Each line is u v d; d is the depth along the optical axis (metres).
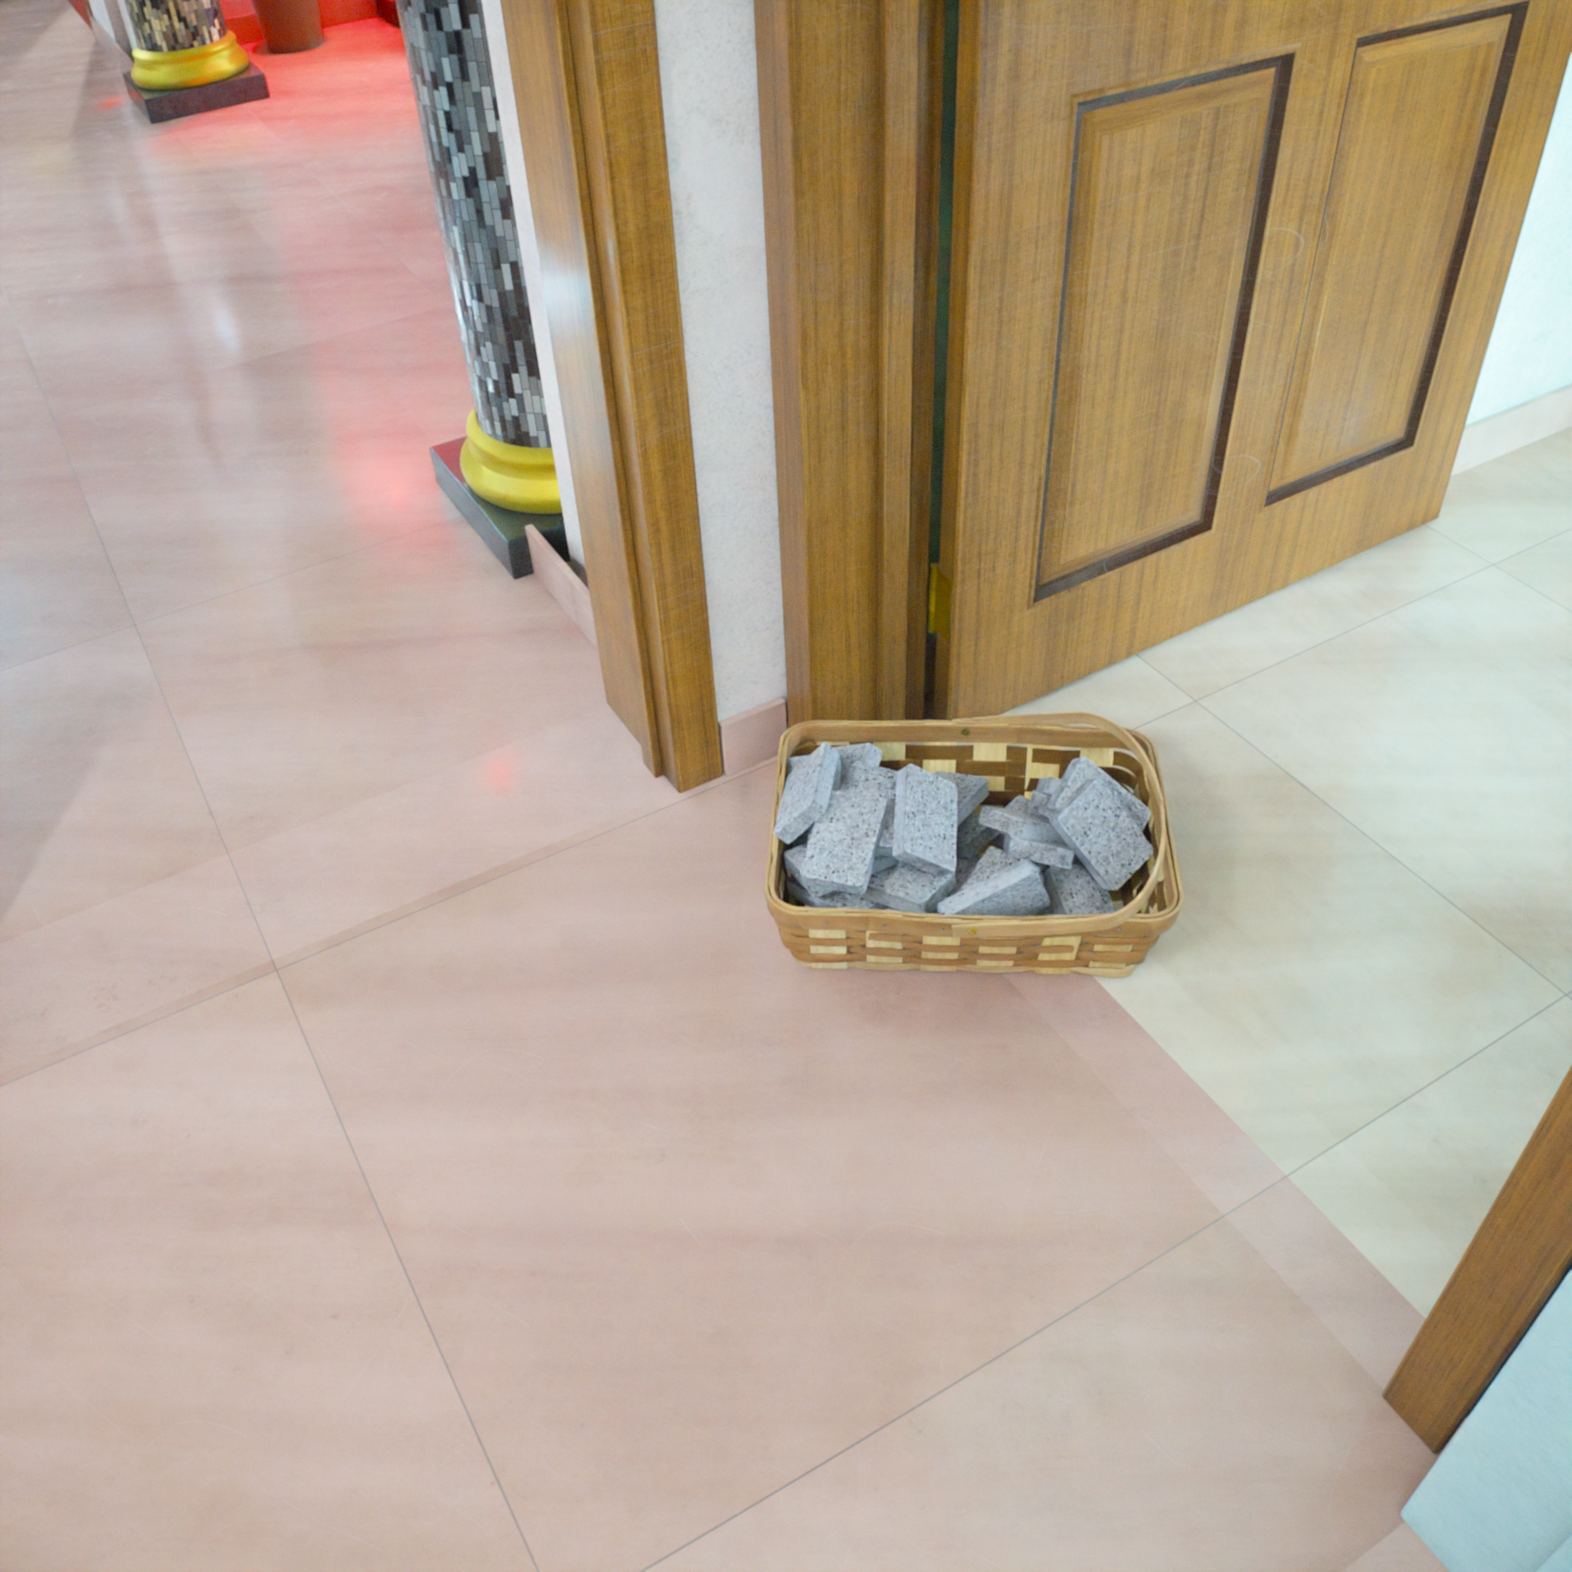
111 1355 1.301
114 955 1.666
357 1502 1.197
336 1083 1.521
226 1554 1.168
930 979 1.594
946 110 1.451
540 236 1.510
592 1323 1.312
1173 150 1.492
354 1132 1.474
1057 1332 1.287
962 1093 1.481
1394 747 1.841
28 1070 1.546
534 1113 1.484
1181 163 1.508
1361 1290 1.301
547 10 1.245
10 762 1.932
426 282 3.042
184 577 2.246
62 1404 1.267
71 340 2.924
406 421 2.587
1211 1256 1.334
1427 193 1.747
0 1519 1.191
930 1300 1.315
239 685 2.035
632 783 1.850
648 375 1.447
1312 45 1.505
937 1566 1.144
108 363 2.832
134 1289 1.350
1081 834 1.580
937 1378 1.260
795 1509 1.182
